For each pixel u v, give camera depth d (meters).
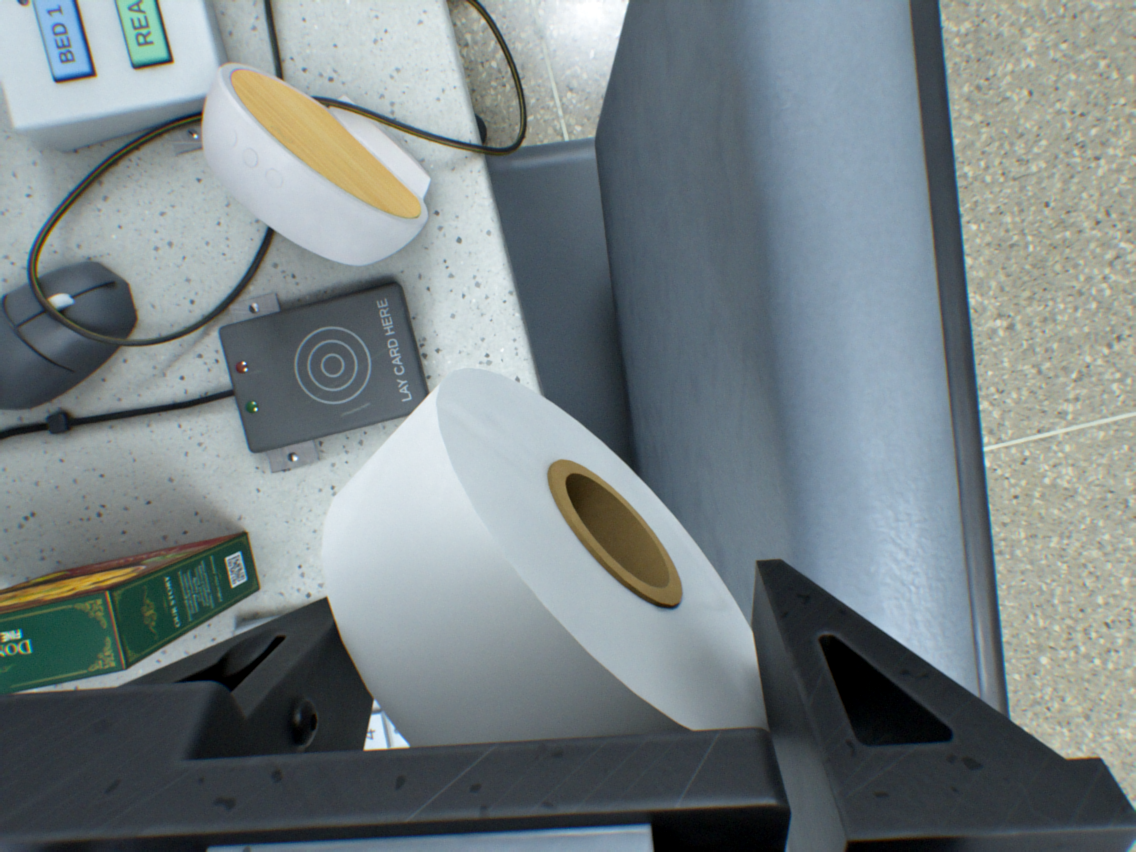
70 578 0.393
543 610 0.095
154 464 0.448
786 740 0.108
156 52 0.408
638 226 0.386
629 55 0.354
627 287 0.449
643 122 0.340
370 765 0.068
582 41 1.147
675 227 0.301
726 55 0.211
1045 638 1.153
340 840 0.065
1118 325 1.126
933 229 0.205
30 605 0.319
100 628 0.318
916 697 0.095
